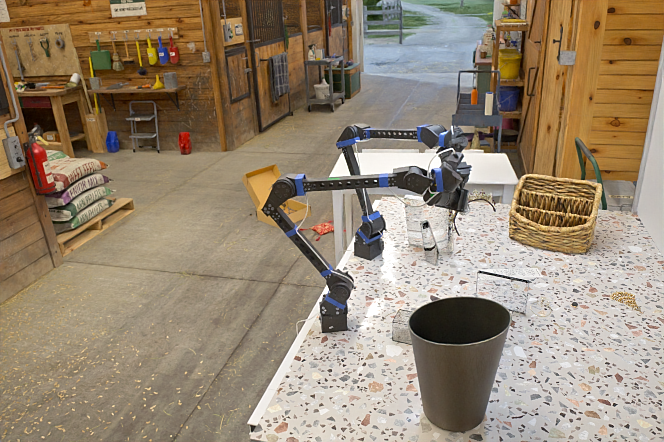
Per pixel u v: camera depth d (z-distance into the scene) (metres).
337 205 3.248
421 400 1.442
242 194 5.203
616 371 1.504
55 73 6.854
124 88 6.500
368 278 2.080
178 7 6.069
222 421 2.399
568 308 1.817
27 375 2.750
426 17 35.959
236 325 3.113
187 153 6.654
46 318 3.263
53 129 7.258
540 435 1.303
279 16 7.802
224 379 2.670
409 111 8.449
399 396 1.461
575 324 1.728
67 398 2.575
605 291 1.905
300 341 1.724
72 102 6.992
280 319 3.152
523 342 1.656
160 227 4.531
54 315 3.293
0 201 3.403
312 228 4.307
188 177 5.793
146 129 6.861
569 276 2.017
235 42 6.583
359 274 2.113
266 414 1.420
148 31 6.266
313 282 3.542
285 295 3.404
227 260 3.898
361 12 12.149
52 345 2.995
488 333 1.377
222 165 6.152
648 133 2.377
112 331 3.104
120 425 2.396
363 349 1.665
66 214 4.160
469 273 2.078
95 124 6.799
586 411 1.368
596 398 1.410
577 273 2.035
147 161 6.471
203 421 2.403
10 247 3.505
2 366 2.827
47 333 3.104
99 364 2.819
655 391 1.419
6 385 2.678
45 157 3.557
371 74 12.536
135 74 6.572
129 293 3.512
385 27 27.508
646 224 2.368
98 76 6.723
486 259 2.178
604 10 2.911
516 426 1.336
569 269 2.067
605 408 1.373
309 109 8.673
